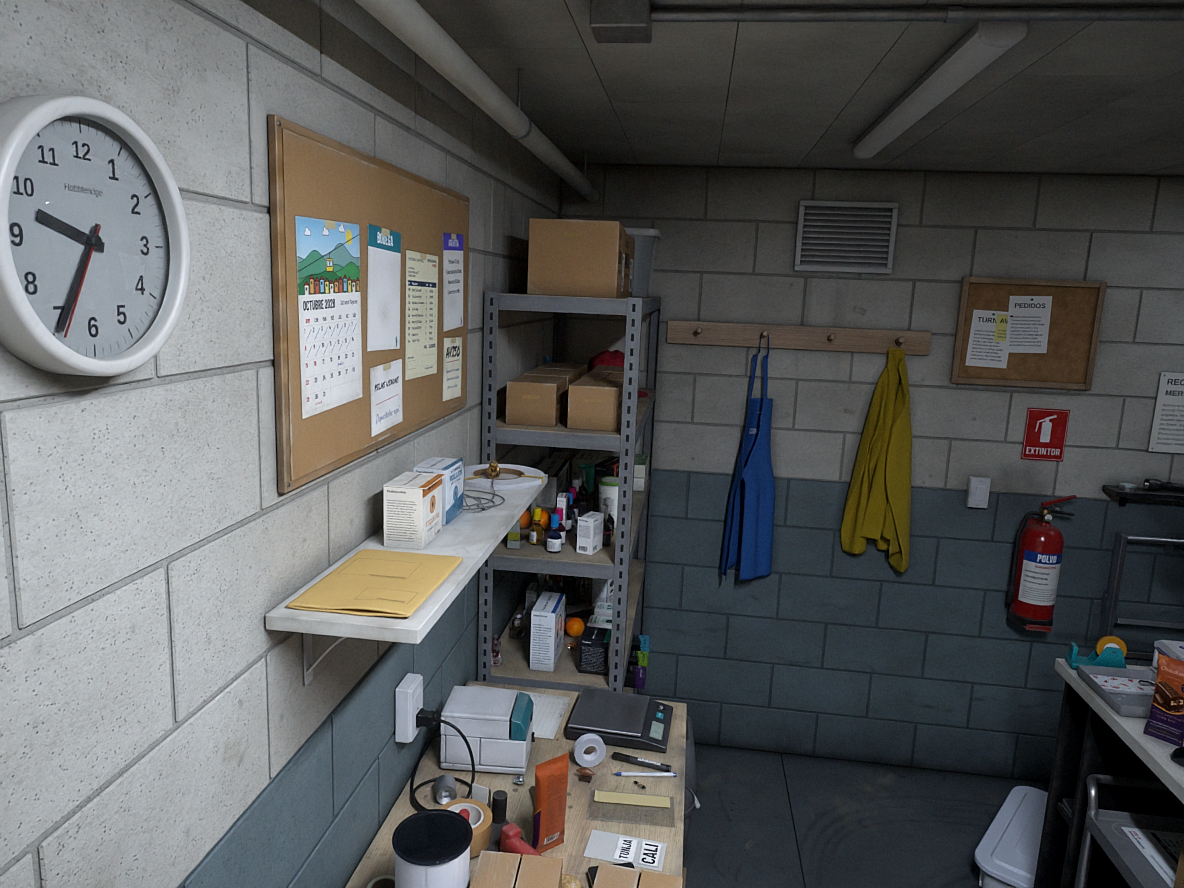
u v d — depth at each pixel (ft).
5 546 2.237
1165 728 6.026
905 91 6.193
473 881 4.266
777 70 5.765
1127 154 8.317
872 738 11.105
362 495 4.659
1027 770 10.884
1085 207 9.637
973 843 9.580
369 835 5.107
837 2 4.398
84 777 2.579
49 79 2.269
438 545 4.679
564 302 6.905
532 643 7.679
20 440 2.250
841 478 10.572
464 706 5.905
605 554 7.521
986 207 9.785
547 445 7.138
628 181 10.302
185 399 2.973
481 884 4.247
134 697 2.794
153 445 2.811
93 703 2.598
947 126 7.354
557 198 10.261
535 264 7.077
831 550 10.745
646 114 7.357
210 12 2.982
